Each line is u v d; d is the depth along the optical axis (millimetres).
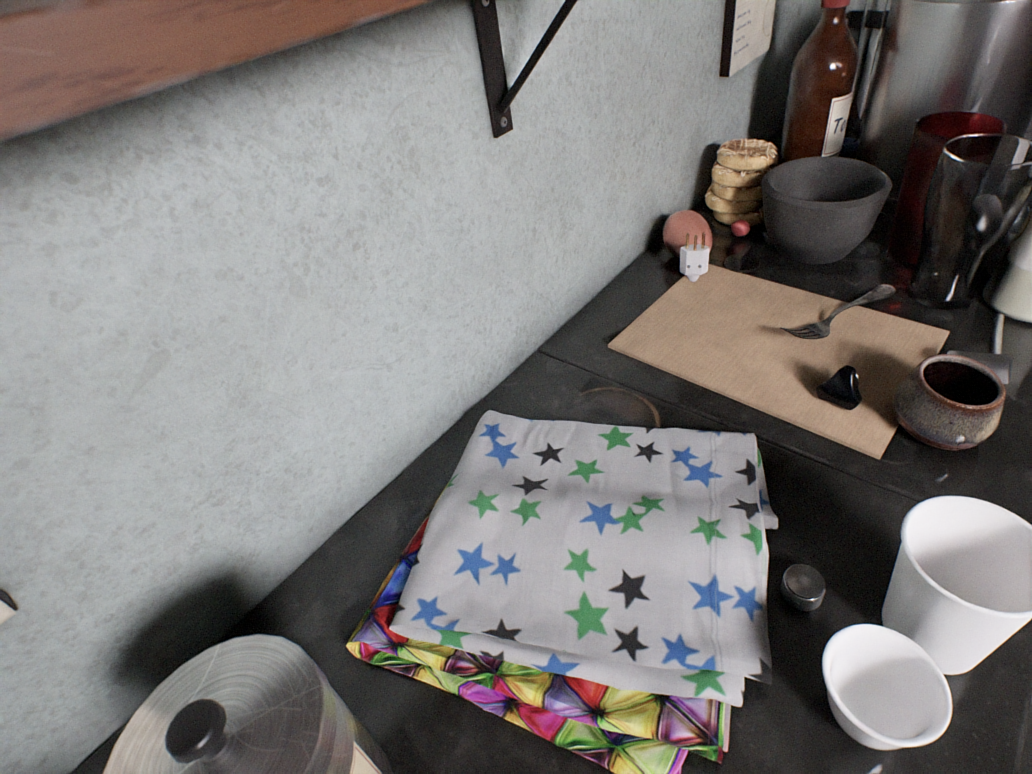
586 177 661
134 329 345
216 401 399
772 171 755
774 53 976
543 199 612
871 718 358
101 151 305
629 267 797
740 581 420
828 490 490
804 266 744
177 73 172
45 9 146
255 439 433
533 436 556
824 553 448
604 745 360
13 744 366
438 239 513
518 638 405
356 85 406
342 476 513
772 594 429
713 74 826
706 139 876
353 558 500
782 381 587
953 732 351
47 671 368
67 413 331
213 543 433
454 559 451
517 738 379
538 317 675
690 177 874
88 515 358
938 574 401
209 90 336
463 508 475
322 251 427
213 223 361
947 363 511
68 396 329
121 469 364
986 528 365
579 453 534
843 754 350
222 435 411
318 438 479
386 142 440
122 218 322
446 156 490
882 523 461
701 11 744
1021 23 643
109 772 271
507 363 656
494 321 613
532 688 386
